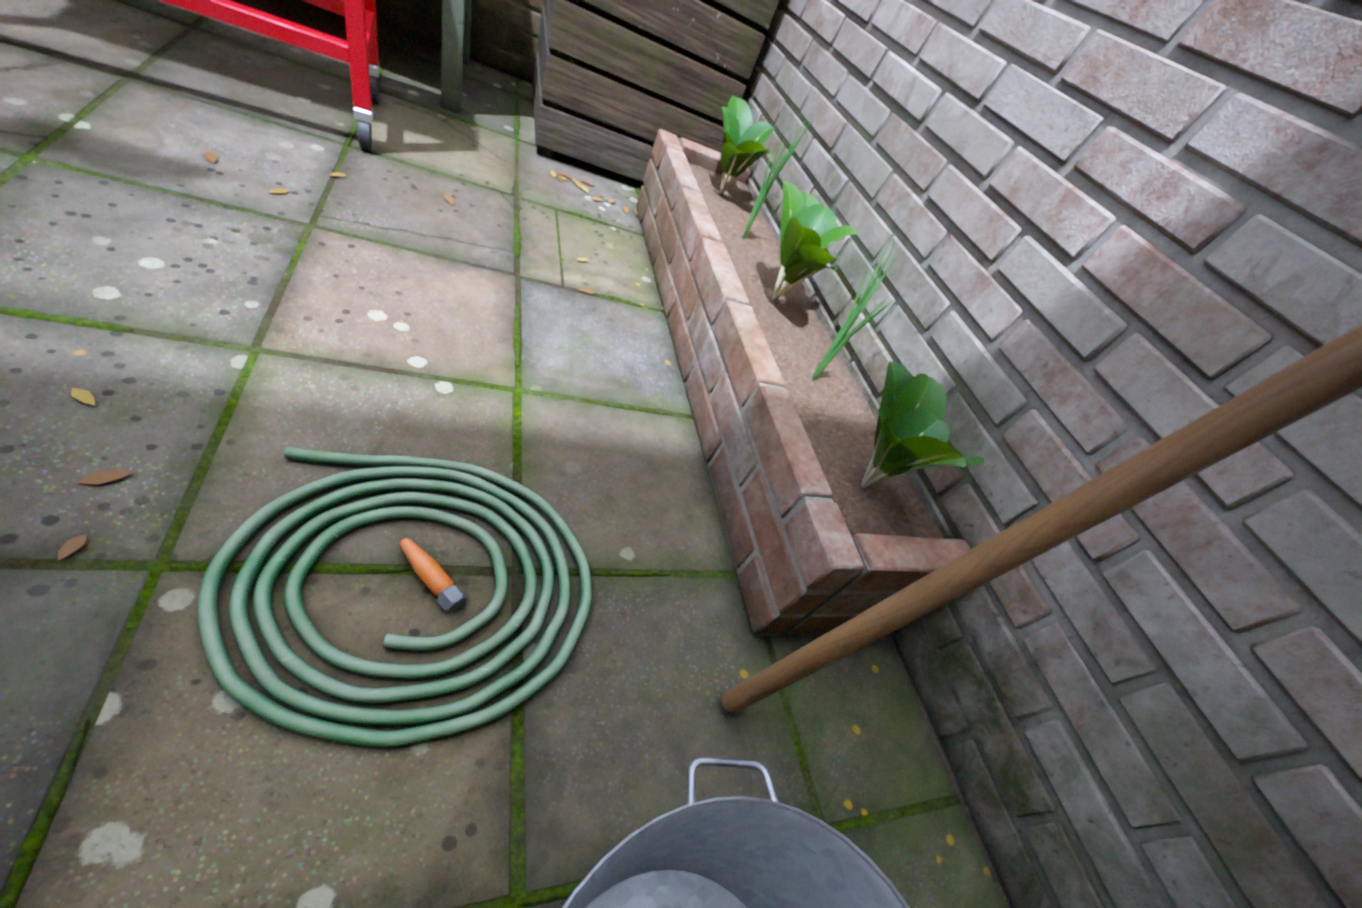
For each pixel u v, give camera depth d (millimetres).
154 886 453
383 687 608
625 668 733
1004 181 818
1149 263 634
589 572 786
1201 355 583
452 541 750
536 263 1267
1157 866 588
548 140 1599
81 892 436
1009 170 812
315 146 1209
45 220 816
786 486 786
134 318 772
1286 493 520
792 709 795
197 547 622
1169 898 580
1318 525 496
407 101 1524
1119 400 659
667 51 1477
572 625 727
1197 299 590
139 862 458
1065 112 740
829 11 1281
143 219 890
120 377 711
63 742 484
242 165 1071
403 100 1518
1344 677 475
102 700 512
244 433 729
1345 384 304
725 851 555
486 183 1407
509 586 741
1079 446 698
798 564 745
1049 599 719
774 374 913
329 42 1108
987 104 857
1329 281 499
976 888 734
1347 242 495
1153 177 637
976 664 806
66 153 913
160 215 910
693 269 1182
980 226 852
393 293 1012
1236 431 336
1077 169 723
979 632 805
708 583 878
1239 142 568
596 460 951
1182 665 579
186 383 742
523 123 1743
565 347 1113
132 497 629
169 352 761
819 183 1270
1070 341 711
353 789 542
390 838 530
